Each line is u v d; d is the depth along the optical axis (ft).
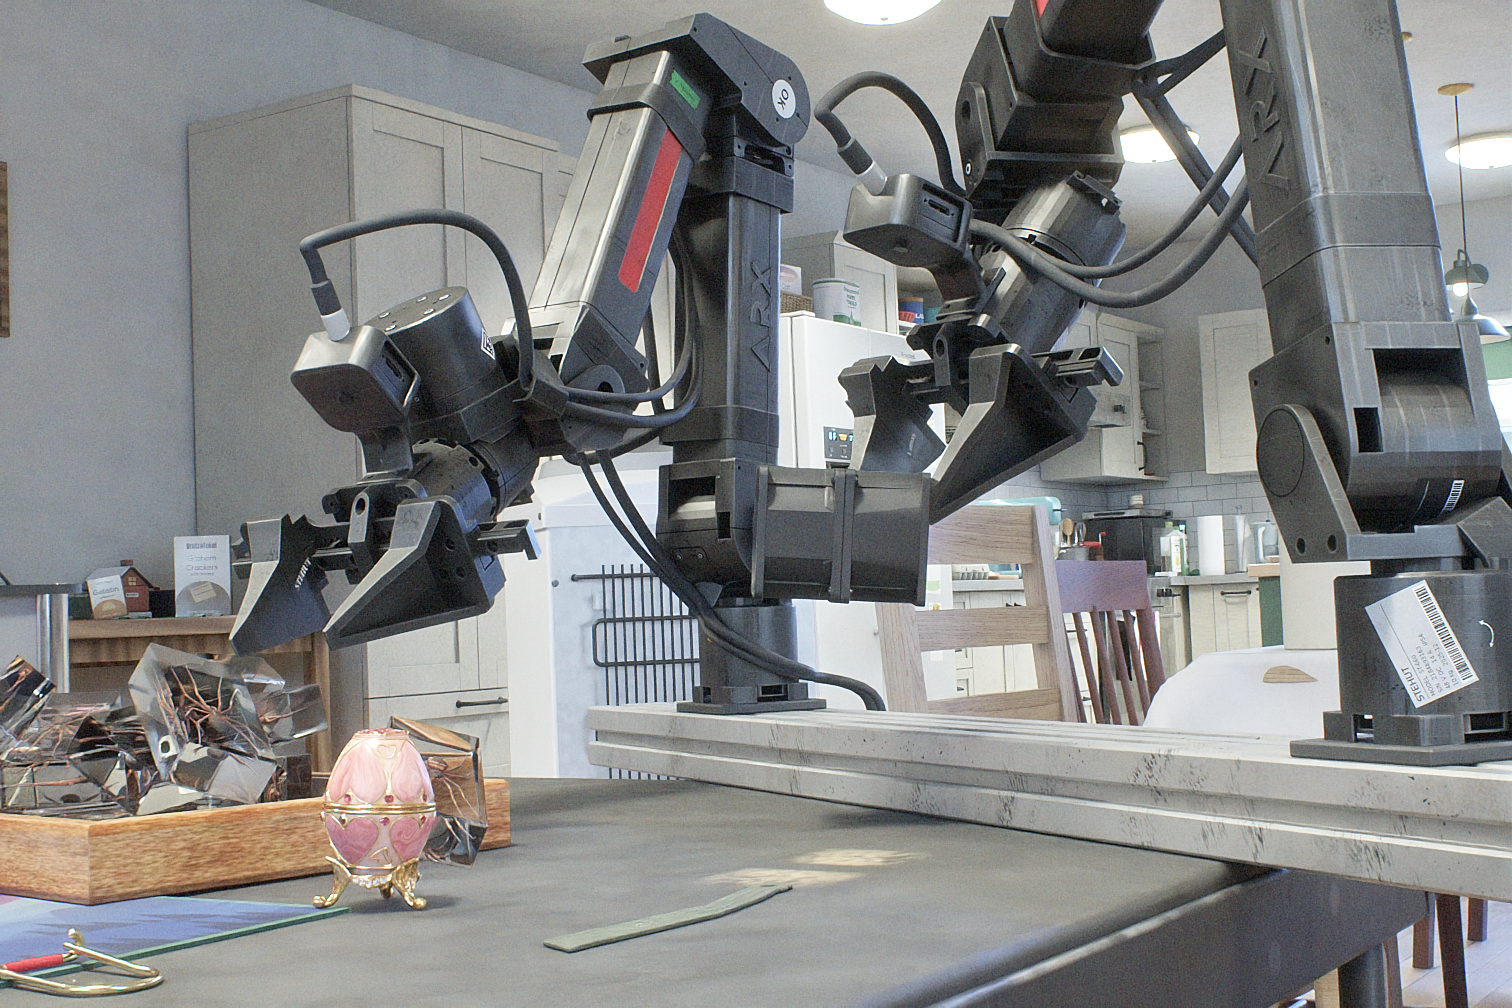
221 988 1.808
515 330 3.536
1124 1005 2.053
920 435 3.160
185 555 15.456
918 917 2.059
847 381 3.143
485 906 2.265
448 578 3.000
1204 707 6.422
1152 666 9.990
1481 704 2.155
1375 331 2.257
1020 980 1.858
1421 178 2.346
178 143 16.698
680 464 3.845
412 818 2.255
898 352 21.742
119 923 2.209
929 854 2.577
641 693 6.745
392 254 15.986
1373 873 2.153
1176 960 2.180
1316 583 6.461
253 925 2.153
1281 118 2.367
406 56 19.149
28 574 15.178
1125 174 26.853
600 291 3.509
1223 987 2.294
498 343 3.331
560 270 3.571
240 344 16.314
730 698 3.802
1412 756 2.121
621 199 3.582
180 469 16.486
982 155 3.190
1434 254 2.324
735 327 3.825
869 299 24.304
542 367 3.333
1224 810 2.418
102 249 15.965
